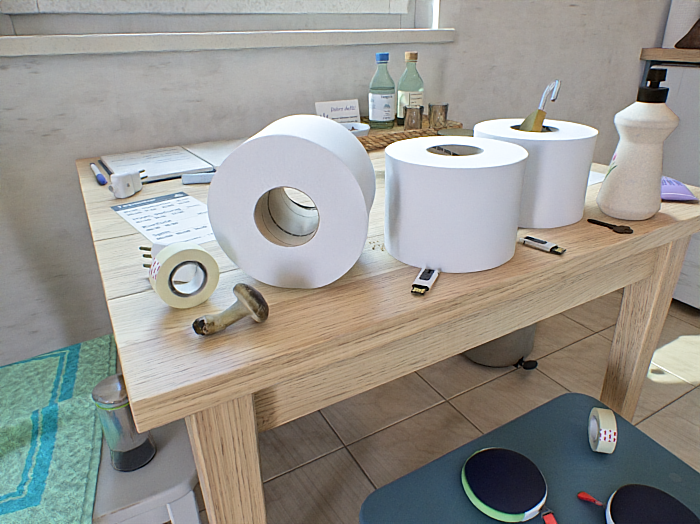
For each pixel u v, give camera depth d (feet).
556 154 1.799
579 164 1.849
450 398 4.640
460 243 1.535
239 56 3.454
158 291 1.333
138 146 3.336
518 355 4.907
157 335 1.281
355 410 4.502
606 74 5.471
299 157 1.330
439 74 4.353
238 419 1.361
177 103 3.362
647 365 2.644
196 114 3.450
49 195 3.175
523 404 4.539
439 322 1.448
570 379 4.851
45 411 2.239
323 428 4.303
